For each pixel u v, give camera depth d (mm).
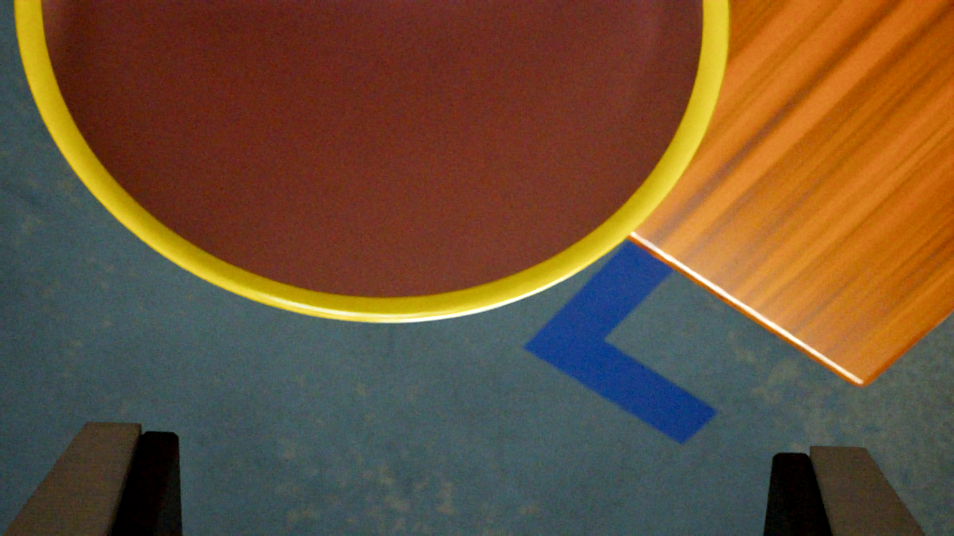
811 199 373
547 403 1576
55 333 1542
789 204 374
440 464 1617
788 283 385
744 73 357
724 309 1517
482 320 1528
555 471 1619
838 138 365
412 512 1649
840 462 104
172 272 1505
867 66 356
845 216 375
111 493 98
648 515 1647
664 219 377
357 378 1564
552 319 1525
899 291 386
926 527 1649
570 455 1609
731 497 1633
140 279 1510
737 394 1567
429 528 1660
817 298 387
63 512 96
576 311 1520
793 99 360
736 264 383
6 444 1612
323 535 1667
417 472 1622
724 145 366
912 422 1581
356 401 1578
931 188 371
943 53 354
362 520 1656
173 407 1585
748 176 370
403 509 1647
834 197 373
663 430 1590
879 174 370
